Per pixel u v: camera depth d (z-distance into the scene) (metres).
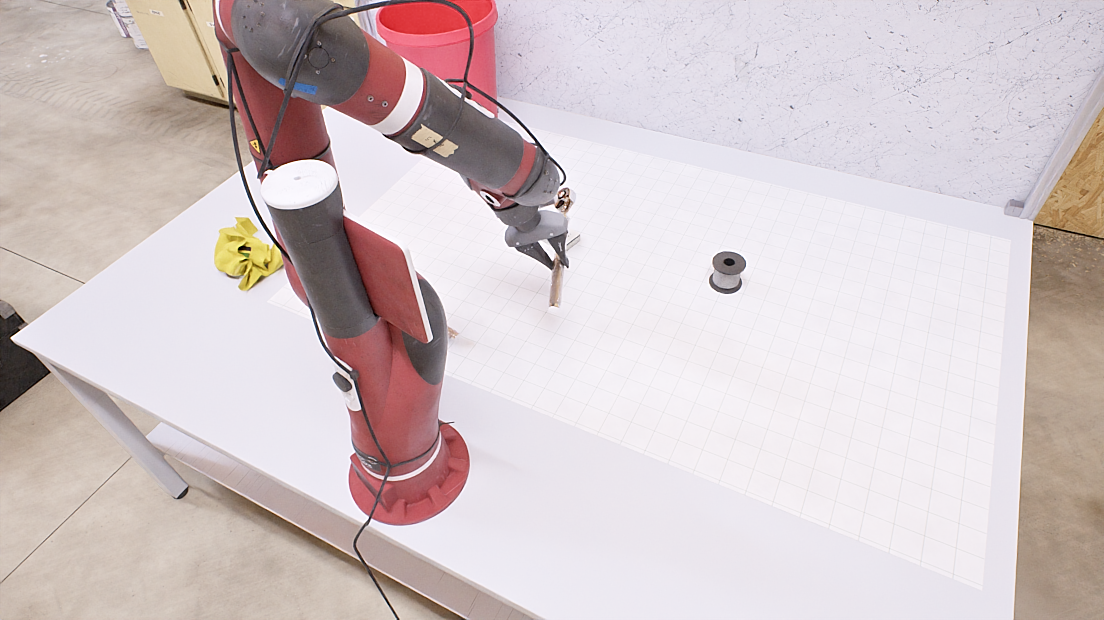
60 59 4.044
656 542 1.049
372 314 0.852
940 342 1.293
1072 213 2.463
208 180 3.065
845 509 1.069
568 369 1.295
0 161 3.275
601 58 1.789
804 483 1.104
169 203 2.957
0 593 1.776
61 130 3.452
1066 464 1.869
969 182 1.557
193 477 1.989
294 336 1.395
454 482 1.129
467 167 0.861
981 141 1.485
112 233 2.829
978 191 1.561
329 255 0.754
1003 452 1.125
